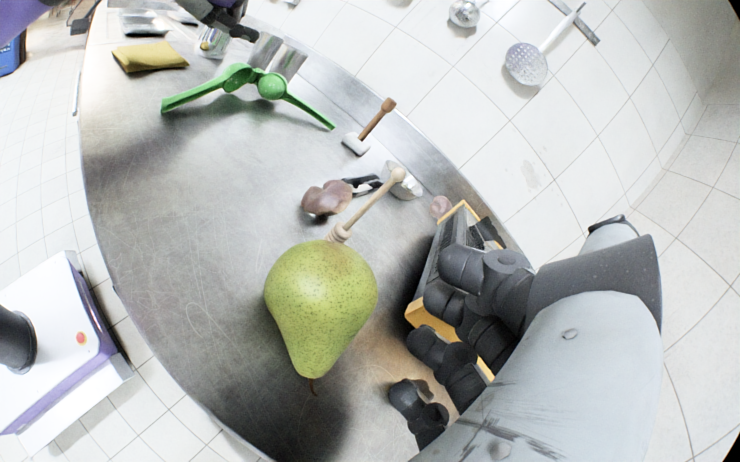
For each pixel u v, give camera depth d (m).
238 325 0.135
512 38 0.325
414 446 0.133
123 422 0.284
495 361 0.084
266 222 0.207
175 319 0.108
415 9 0.399
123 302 0.090
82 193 0.592
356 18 0.476
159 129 0.179
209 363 0.106
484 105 0.446
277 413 0.109
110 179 0.116
